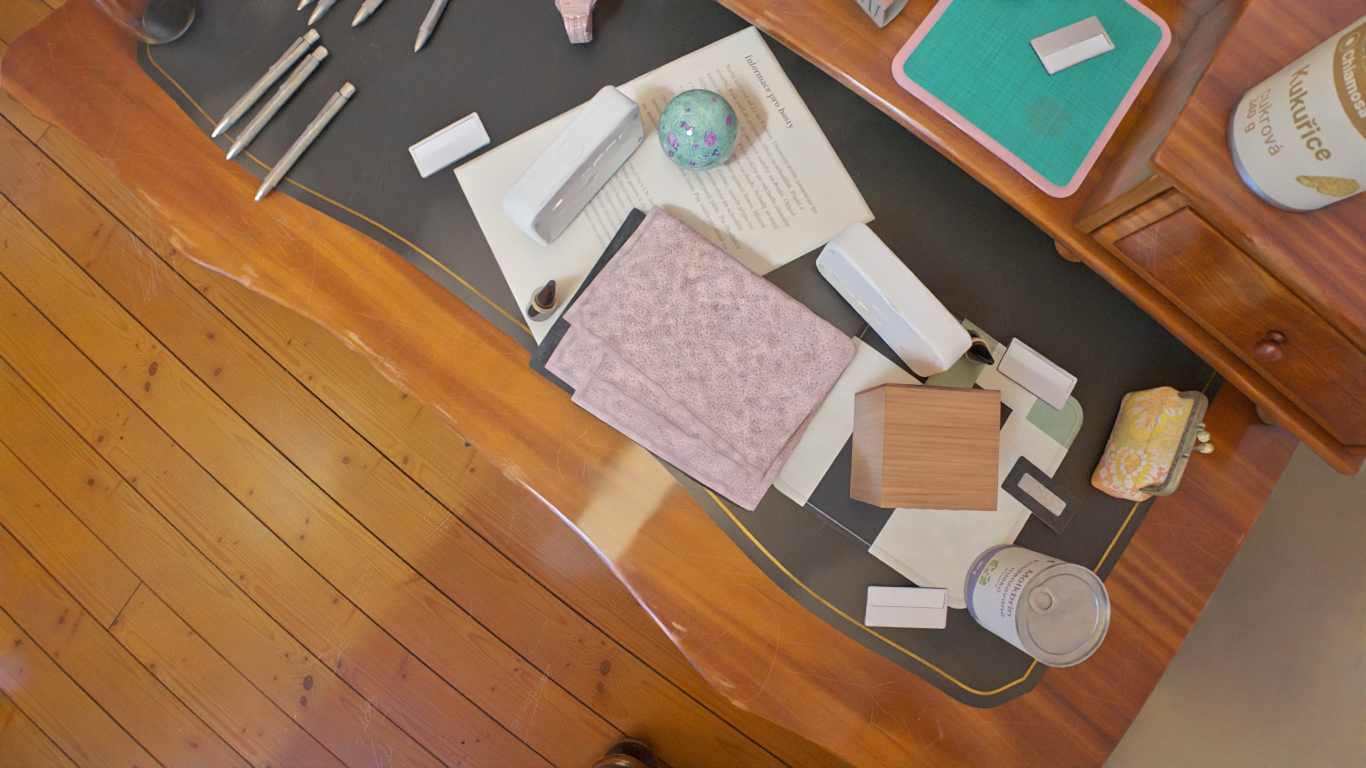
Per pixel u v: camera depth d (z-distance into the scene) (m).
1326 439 0.426
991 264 0.510
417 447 1.246
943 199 0.515
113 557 1.216
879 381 0.497
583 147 0.447
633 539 0.487
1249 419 0.500
